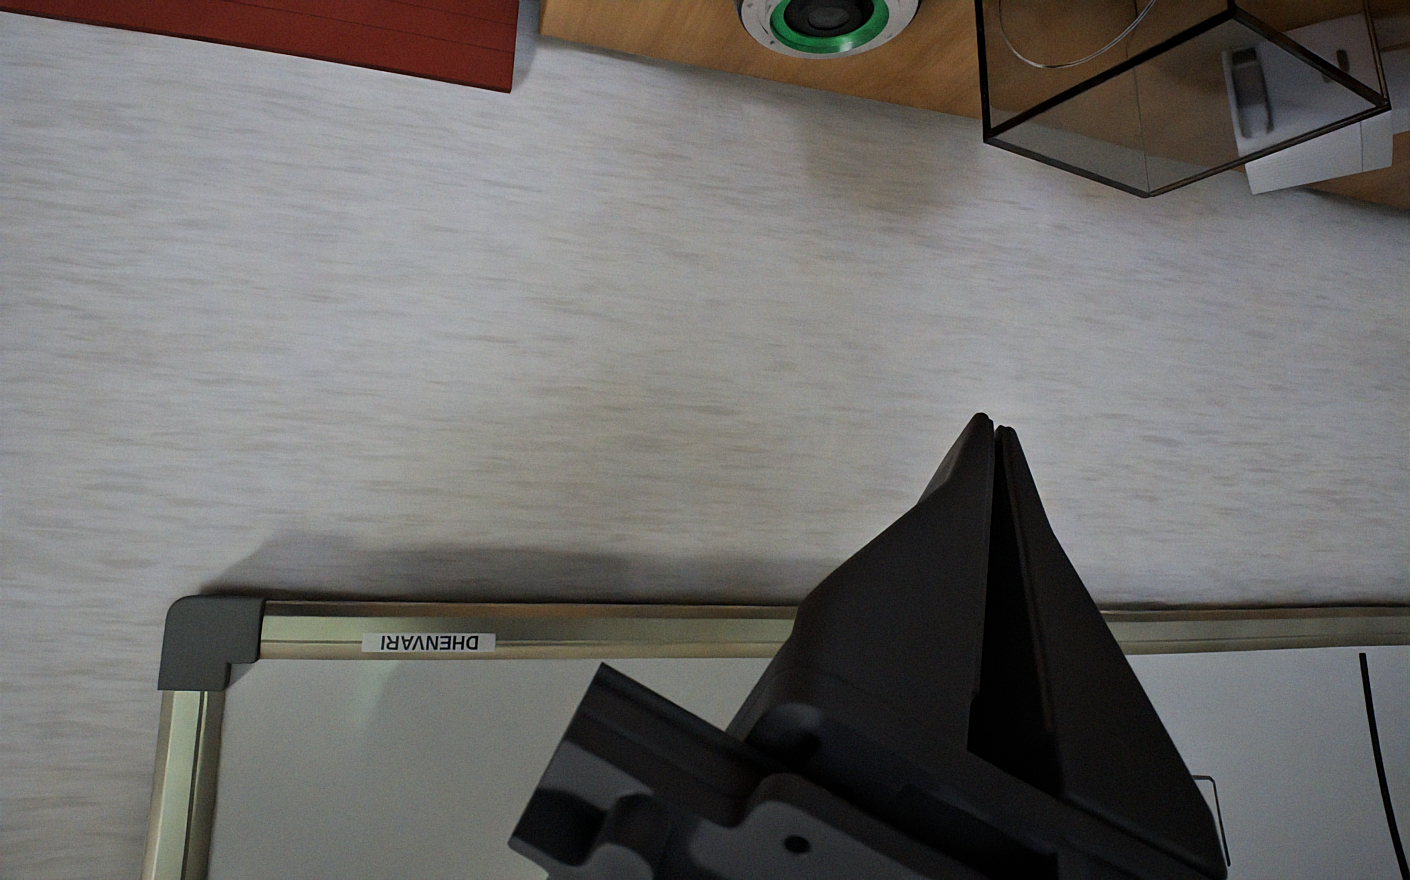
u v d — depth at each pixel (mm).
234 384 304
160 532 287
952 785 90
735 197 380
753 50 362
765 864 84
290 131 330
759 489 353
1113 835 92
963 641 108
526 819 86
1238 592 412
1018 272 416
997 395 397
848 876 82
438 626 288
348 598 300
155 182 312
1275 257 470
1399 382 479
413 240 334
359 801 274
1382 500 455
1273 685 389
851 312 384
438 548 312
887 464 372
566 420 336
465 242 340
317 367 314
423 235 336
